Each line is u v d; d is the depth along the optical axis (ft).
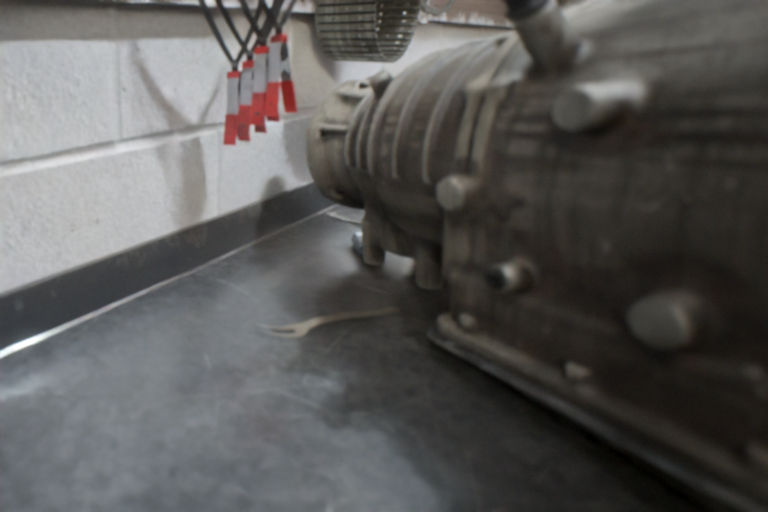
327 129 2.454
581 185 1.122
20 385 1.657
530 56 1.265
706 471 0.883
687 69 0.951
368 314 1.937
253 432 1.376
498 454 1.220
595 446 1.213
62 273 1.990
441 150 1.617
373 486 1.162
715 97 0.889
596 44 1.177
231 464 1.267
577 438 1.245
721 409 0.879
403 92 1.895
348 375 1.594
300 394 1.521
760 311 0.826
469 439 1.279
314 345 1.781
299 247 2.727
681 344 0.897
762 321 0.824
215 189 2.611
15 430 1.441
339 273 2.364
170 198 2.378
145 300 2.225
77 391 1.611
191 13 2.267
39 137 1.858
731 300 0.865
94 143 2.032
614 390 1.071
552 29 1.177
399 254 2.165
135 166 2.197
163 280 2.380
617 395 1.064
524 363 1.264
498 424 1.322
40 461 1.317
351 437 1.326
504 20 5.437
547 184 1.206
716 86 0.893
